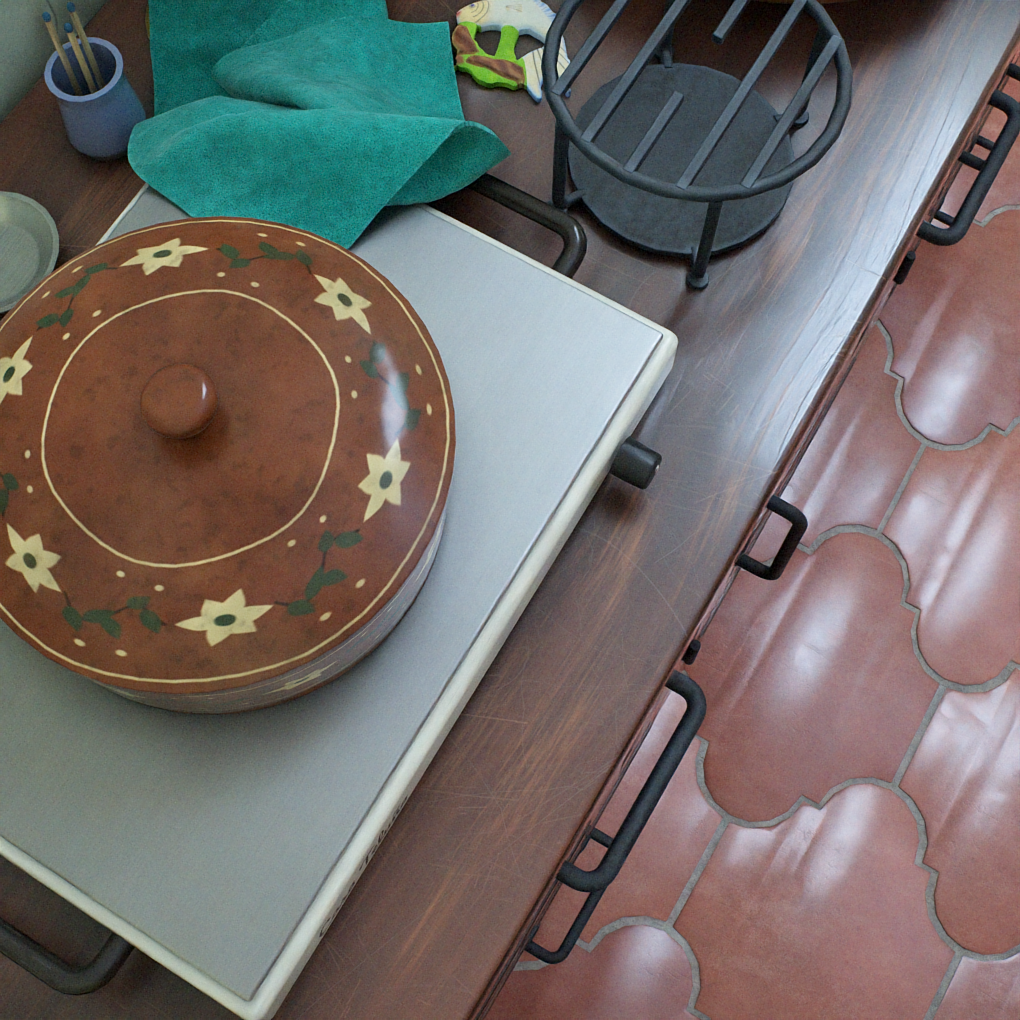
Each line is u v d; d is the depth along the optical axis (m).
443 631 0.636
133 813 0.606
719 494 0.709
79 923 0.634
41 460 0.576
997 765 1.542
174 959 0.589
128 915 0.591
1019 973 1.462
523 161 0.780
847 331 0.742
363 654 0.617
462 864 0.644
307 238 0.628
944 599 1.611
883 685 1.575
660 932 1.479
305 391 0.585
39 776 0.612
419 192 0.710
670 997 1.455
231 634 0.555
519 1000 1.454
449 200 0.771
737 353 0.738
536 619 0.686
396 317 0.611
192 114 0.735
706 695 1.571
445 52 0.799
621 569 0.695
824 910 1.487
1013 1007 1.449
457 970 0.627
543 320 0.692
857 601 1.610
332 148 0.689
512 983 1.460
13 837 0.602
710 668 1.582
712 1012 1.450
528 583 0.652
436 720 0.627
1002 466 1.670
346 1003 0.622
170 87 0.794
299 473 0.573
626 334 0.690
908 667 1.582
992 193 1.808
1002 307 1.747
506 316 0.693
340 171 0.692
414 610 0.640
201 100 0.743
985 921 1.481
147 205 0.716
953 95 0.798
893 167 0.780
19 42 0.796
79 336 0.597
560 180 0.738
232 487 0.568
